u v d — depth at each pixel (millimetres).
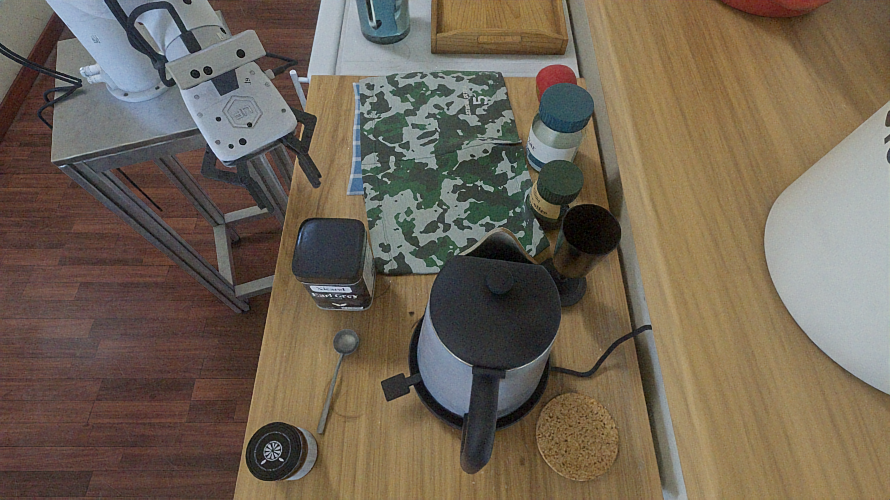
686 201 201
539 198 634
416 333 594
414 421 565
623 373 596
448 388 470
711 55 243
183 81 440
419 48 891
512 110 796
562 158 688
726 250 191
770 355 171
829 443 158
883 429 160
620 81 234
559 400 573
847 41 250
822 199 161
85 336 1474
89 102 842
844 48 247
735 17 257
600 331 621
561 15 887
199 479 1296
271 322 619
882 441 158
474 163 733
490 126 770
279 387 581
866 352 156
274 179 1012
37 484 1284
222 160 529
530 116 791
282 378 586
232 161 558
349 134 766
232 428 1358
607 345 612
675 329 177
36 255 1599
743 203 201
